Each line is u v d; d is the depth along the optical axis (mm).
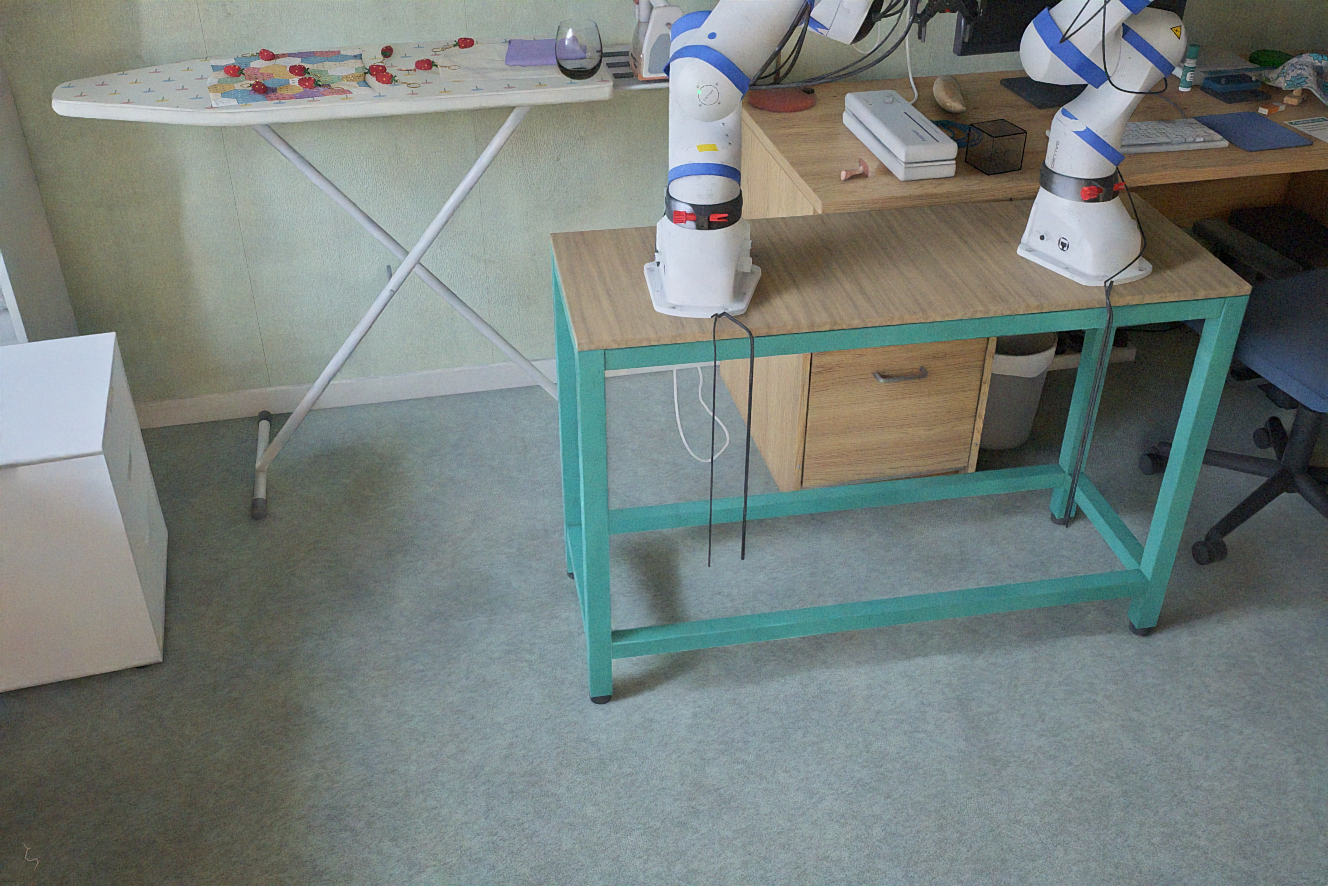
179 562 2596
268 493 2797
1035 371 2825
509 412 3079
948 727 2223
